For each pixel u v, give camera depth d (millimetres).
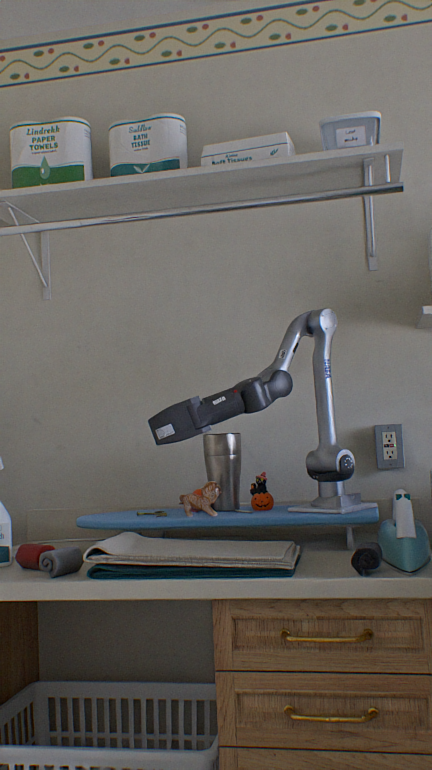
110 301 2235
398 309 2066
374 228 2087
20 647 2105
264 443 2118
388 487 2044
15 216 2166
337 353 2092
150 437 2186
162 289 2205
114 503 2196
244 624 1514
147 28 2260
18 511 2255
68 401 2243
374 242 2084
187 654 2128
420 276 2059
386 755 1440
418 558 1471
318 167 1885
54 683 2092
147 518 1875
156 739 2018
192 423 1672
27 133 2100
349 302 2094
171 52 2240
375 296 2080
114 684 2058
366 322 2081
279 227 2145
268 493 1938
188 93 2223
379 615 1457
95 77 2285
